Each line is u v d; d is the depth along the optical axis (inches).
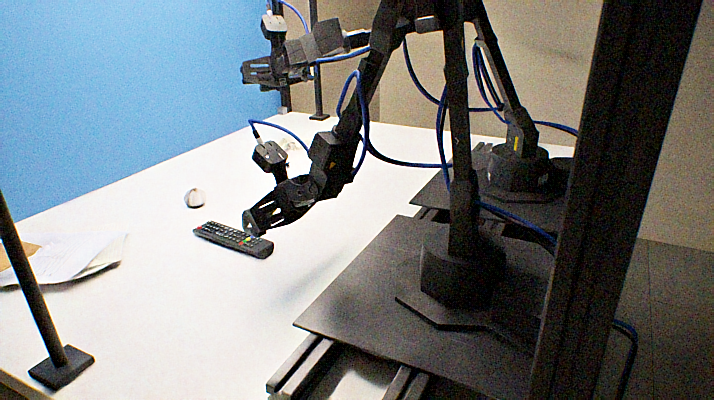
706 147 85.23
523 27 91.13
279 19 38.95
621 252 7.91
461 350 24.47
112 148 49.37
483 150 52.20
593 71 7.02
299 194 30.24
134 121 51.08
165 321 29.81
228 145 60.47
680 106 84.53
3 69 39.17
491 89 41.20
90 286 33.37
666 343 69.77
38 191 43.53
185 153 58.07
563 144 96.47
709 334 71.28
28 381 25.58
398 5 21.58
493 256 26.49
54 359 25.54
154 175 51.83
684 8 6.23
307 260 35.82
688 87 82.85
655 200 92.72
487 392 22.04
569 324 9.20
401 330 25.93
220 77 61.10
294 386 22.86
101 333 28.93
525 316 24.03
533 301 24.58
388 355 24.26
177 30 53.79
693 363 66.16
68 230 40.83
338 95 94.13
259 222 30.44
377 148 58.27
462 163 25.10
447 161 48.82
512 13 91.03
